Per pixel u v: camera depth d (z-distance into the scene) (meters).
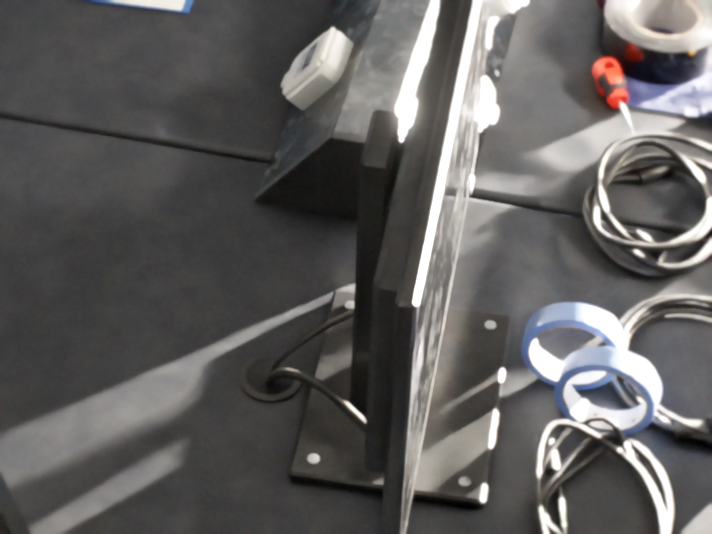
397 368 1.342
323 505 1.683
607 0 2.154
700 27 2.123
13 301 1.851
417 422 1.499
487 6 1.691
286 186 1.940
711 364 1.821
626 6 2.147
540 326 1.740
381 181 1.538
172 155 2.013
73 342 1.814
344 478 1.690
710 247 1.915
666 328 1.853
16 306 1.846
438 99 1.547
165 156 2.012
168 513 1.671
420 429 1.561
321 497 1.689
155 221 1.939
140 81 2.100
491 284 1.889
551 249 1.928
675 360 1.823
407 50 1.987
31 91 2.082
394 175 1.562
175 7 2.194
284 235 1.930
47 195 1.962
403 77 1.954
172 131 2.041
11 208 1.946
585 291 1.887
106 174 1.988
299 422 1.751
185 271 1.888
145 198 1.963
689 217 1.970
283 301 1.863
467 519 1.677
